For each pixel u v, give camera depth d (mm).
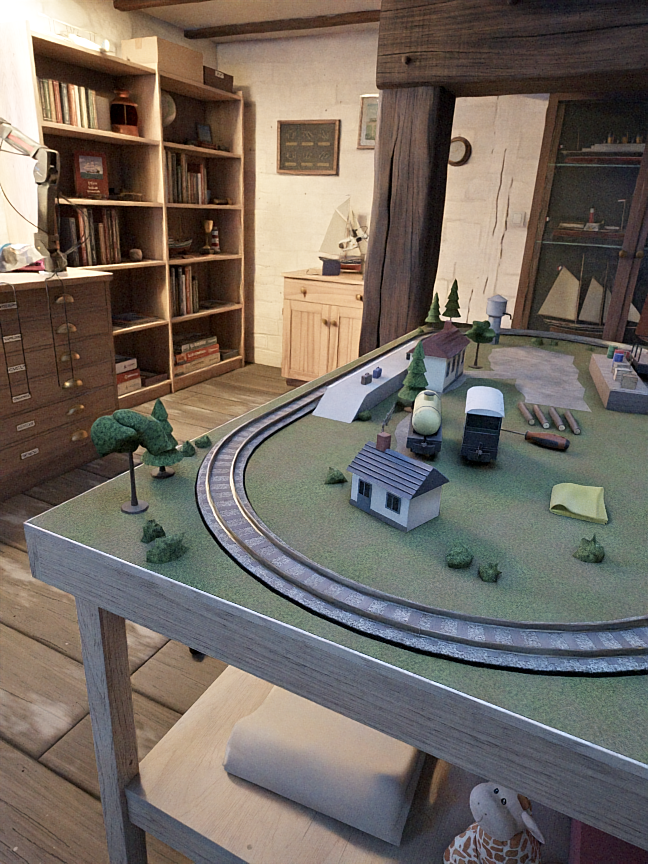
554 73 1646
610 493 880
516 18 1646
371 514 784
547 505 834
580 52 1604
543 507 827
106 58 2795
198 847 871
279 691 1087
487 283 3564
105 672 819
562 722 476
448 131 1966
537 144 3220
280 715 1029
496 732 495
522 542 736
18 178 2692
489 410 900
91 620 795
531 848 783
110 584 682
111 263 3128
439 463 955
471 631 565
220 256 3890
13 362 2232
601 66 1593
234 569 654
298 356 3848
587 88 1763
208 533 722
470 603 616
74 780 1239
